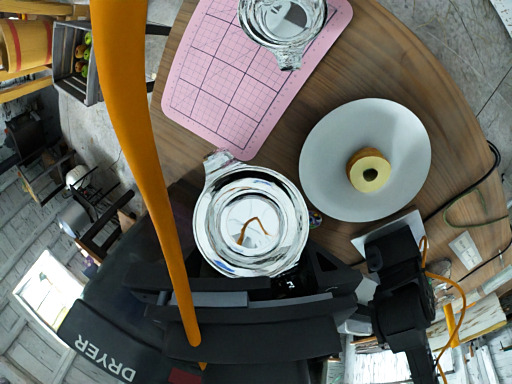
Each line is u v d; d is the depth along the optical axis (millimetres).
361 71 178
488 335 1341
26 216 1094
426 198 253
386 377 1276
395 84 174
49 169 1247
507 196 813
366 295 461
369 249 296
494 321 319
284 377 53
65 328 84
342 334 2461
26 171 1304
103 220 1370
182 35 183
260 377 52
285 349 60
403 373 1139
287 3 143
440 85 152
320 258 129
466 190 211
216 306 76
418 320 148
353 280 105
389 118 193
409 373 1077
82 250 1137
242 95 225
